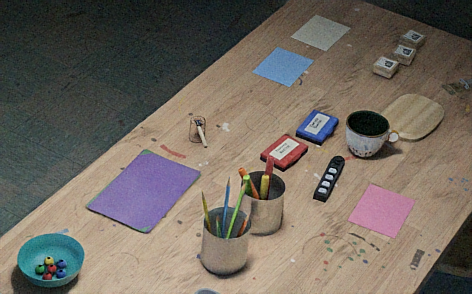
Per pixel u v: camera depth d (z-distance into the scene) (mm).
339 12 2966
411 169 2463
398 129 2547
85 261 2164
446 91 2712
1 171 3470
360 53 2817
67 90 3830
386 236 2285
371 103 2650
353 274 2190
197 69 3989
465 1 4503
